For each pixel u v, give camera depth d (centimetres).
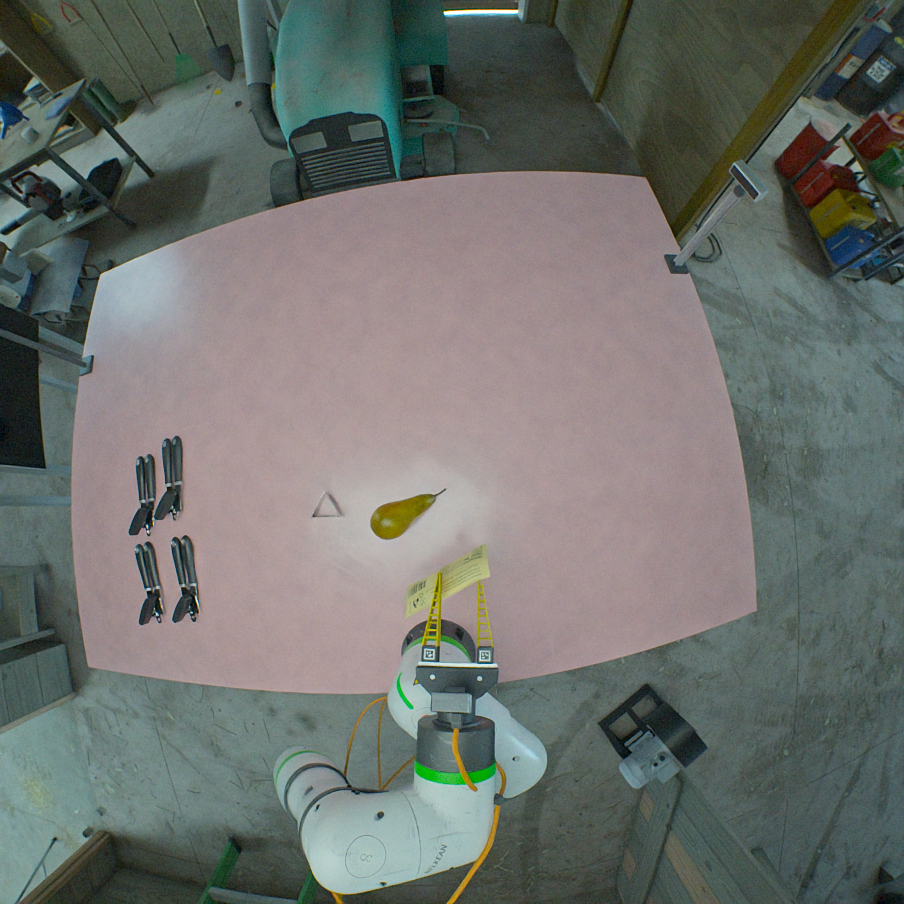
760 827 115.3
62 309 131.7
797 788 118.3
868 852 105.9
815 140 146.4
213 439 73.9
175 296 80.1
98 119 126.4
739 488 72.0
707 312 159.9
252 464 73.0
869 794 113.8
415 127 157.4
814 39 53.3
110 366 77.2
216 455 73.3
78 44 141.2
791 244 170.1
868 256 145.0
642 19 116.5
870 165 116.8
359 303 78.5
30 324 98.2
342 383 75.6
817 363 156.8
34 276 130.3
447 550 70.5
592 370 76.0
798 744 123.2
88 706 126.0
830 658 130.7
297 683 65.8
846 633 132.6
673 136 133.1
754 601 67.8
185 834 115.5
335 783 34.0
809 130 146.5
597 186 84.7
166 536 70.3
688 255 74.7
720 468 72.8
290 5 81.4
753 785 120.5
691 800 91.7
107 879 97.9
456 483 72.5
